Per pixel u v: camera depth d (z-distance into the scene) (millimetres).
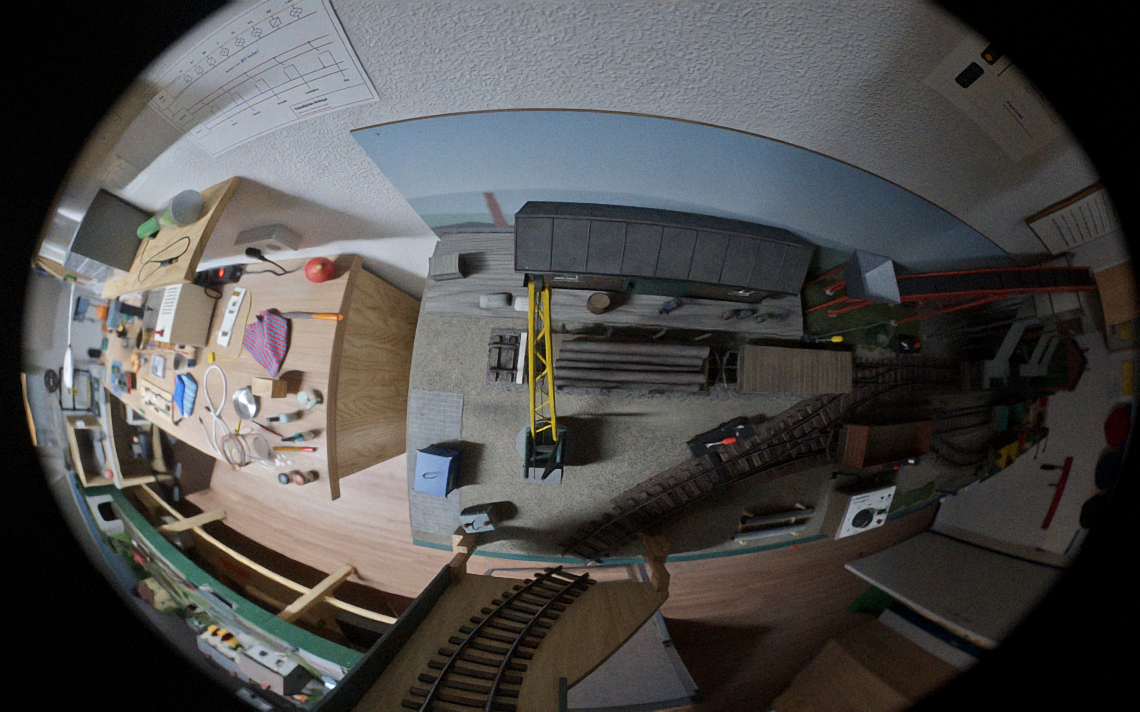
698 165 315
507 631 240
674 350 456
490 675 143
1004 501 690
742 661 1088
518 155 318
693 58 155
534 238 379
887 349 571
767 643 1125
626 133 272
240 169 238
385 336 840
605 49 156
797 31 90
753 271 396
